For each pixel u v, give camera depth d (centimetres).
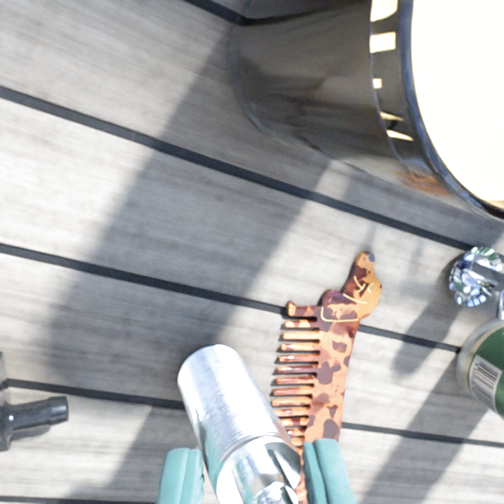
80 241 18.3
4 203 17.1
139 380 20.7
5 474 19.9
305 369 22.8
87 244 18.4
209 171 19.1
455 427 27.7
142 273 19.4
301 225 21.1
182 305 20.4
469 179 10.4
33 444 20.0
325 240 21.6
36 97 16.6
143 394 20.9
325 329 22.6
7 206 17.2
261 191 20.0
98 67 16.9
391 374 25.1
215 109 18.6
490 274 22.3
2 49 15.9
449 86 9.7
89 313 19.2
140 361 20.5
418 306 24.3
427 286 24.2
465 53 9.6
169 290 20.1
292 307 21.7
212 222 19.7
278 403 22.9
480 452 28.9
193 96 18.2
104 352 19.9
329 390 23.6
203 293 20.6
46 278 18.3
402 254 23.2
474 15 9.4
